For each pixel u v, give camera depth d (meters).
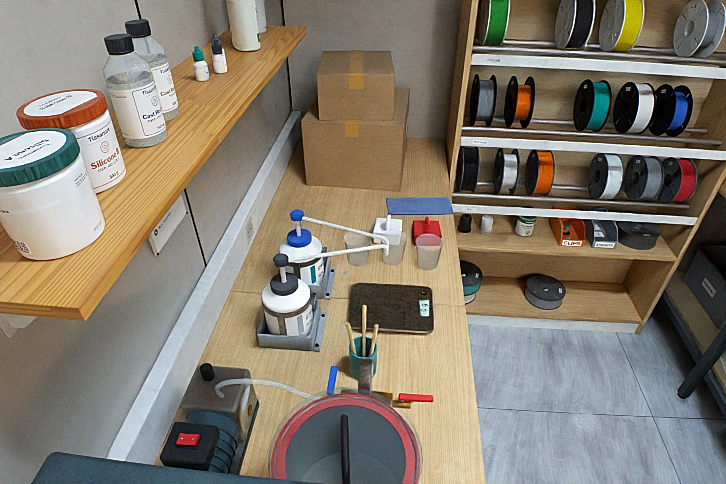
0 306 0.400
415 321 1.155
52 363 0.646
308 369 1.059
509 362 2.165
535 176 1.885
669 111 1.661
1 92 0.531
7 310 0.403
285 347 1.099
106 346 0.777
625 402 1.979
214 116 0.733
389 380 1.035
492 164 2.091
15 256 0.447
